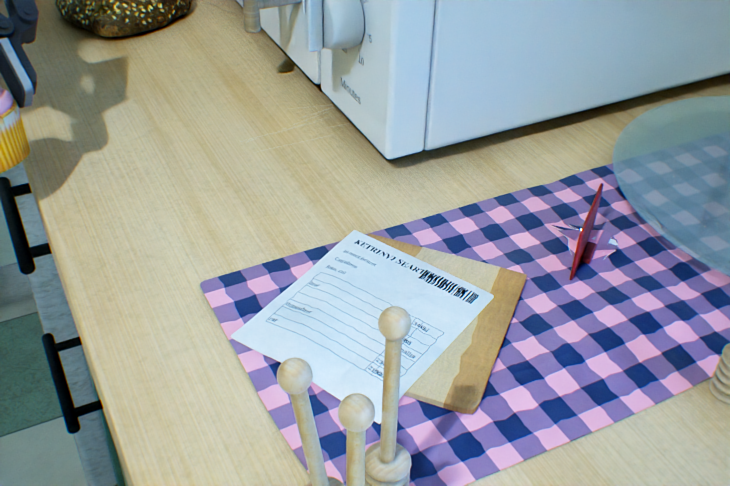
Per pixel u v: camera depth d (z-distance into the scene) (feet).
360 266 1.597
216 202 1.786
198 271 1.607
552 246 1.688
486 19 1.737
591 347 1.459
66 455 4.896
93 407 2.666
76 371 3.993
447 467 1.262
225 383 1.386
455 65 1.769
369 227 1.729
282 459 1.269
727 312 1.542
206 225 1.722
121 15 2.352
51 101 2.108
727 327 1.514
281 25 2.212
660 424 1.340
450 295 1.537
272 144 1.974
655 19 1.965
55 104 2.097
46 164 1.884
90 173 1.860
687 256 1.668
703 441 1.315
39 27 2.448
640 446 1.305
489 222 1.738
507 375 1.405
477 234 1.708
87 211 1.750
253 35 2.440
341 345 1.430
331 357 1.408
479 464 1.267
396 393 1.071
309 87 2.199
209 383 1.385
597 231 1.698
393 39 1.668
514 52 1.823
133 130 2.008
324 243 1.684
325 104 2.130
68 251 1.645
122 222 1.723
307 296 1.536
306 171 1.887
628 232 1.723
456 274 1.585
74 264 1.615
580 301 1.554
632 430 1.329
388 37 1.677
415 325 1.474
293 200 1.798
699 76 2.156
